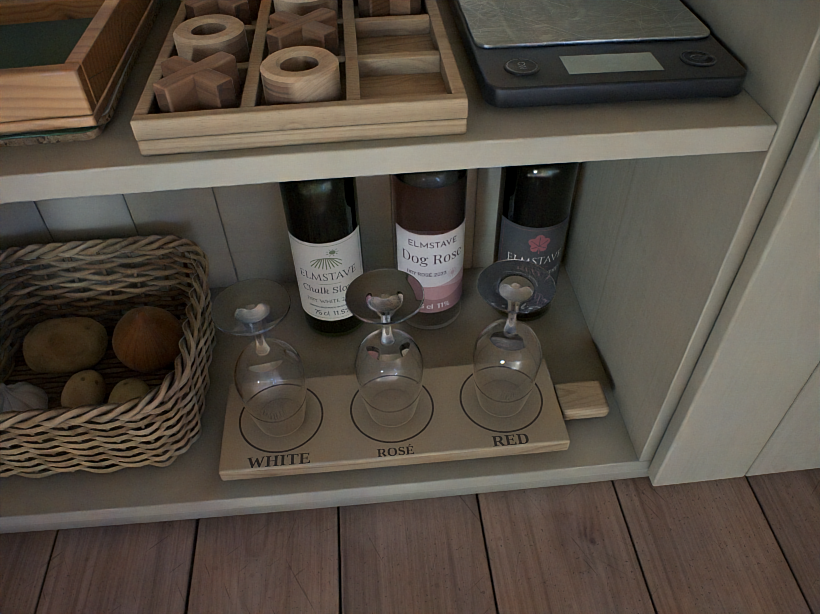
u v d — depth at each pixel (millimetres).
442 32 415
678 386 547
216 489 618
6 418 540
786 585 629
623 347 648
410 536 675
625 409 655
